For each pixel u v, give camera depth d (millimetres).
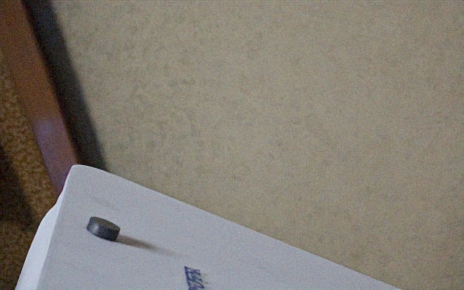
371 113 543
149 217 155
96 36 514
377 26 523
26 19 493
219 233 165
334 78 533
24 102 511
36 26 506
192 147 544
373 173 558
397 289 182
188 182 552
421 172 560
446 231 577
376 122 545
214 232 164
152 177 549
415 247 580
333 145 549
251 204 561
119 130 536
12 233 546
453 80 538
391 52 529
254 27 518
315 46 525
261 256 162
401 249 580
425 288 592
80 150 540
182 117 536
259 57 525
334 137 547
